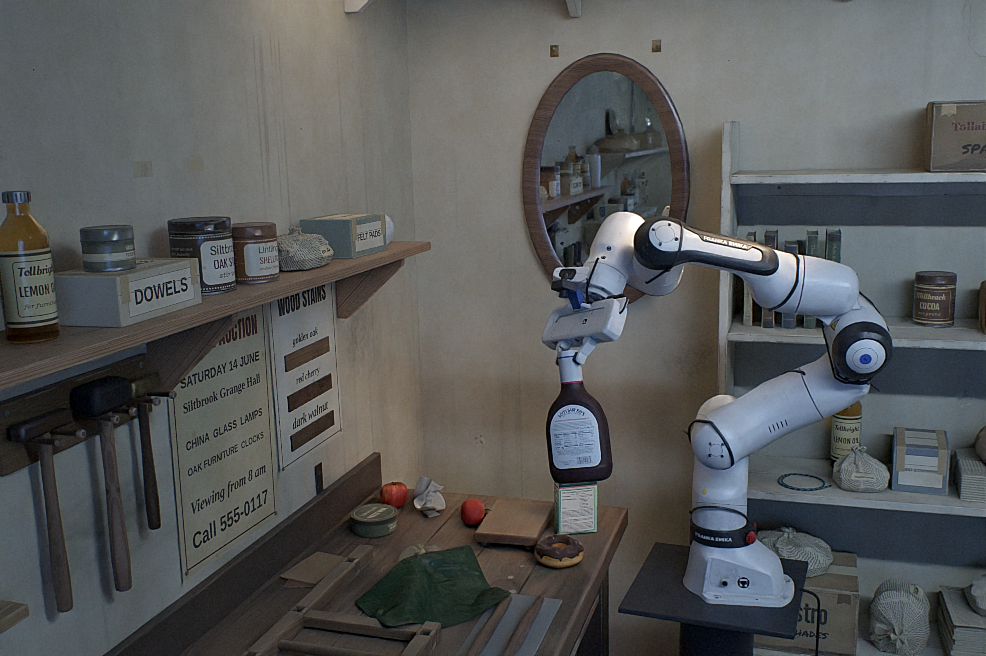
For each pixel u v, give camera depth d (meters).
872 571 2.539
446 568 1.958
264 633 1.781
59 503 1.444
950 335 2.162
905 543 2.500
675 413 2.616
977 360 2.363
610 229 1.839
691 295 2.542
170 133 1.668
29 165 1.365
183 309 1.450
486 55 2.580
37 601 1.407
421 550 2.059
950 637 2.306
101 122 1.503
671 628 2.740
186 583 1.756
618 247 1.819
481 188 2.656
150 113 1.615
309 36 2.122
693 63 2.427
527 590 1.924
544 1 2.507
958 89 2.261
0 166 1.315
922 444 2.266
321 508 2.204
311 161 2.150
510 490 2.807
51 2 1.393
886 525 2.506
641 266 1.778
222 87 1.812
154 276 1.384
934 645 2.395
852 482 2.266
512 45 2.555
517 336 2.708
